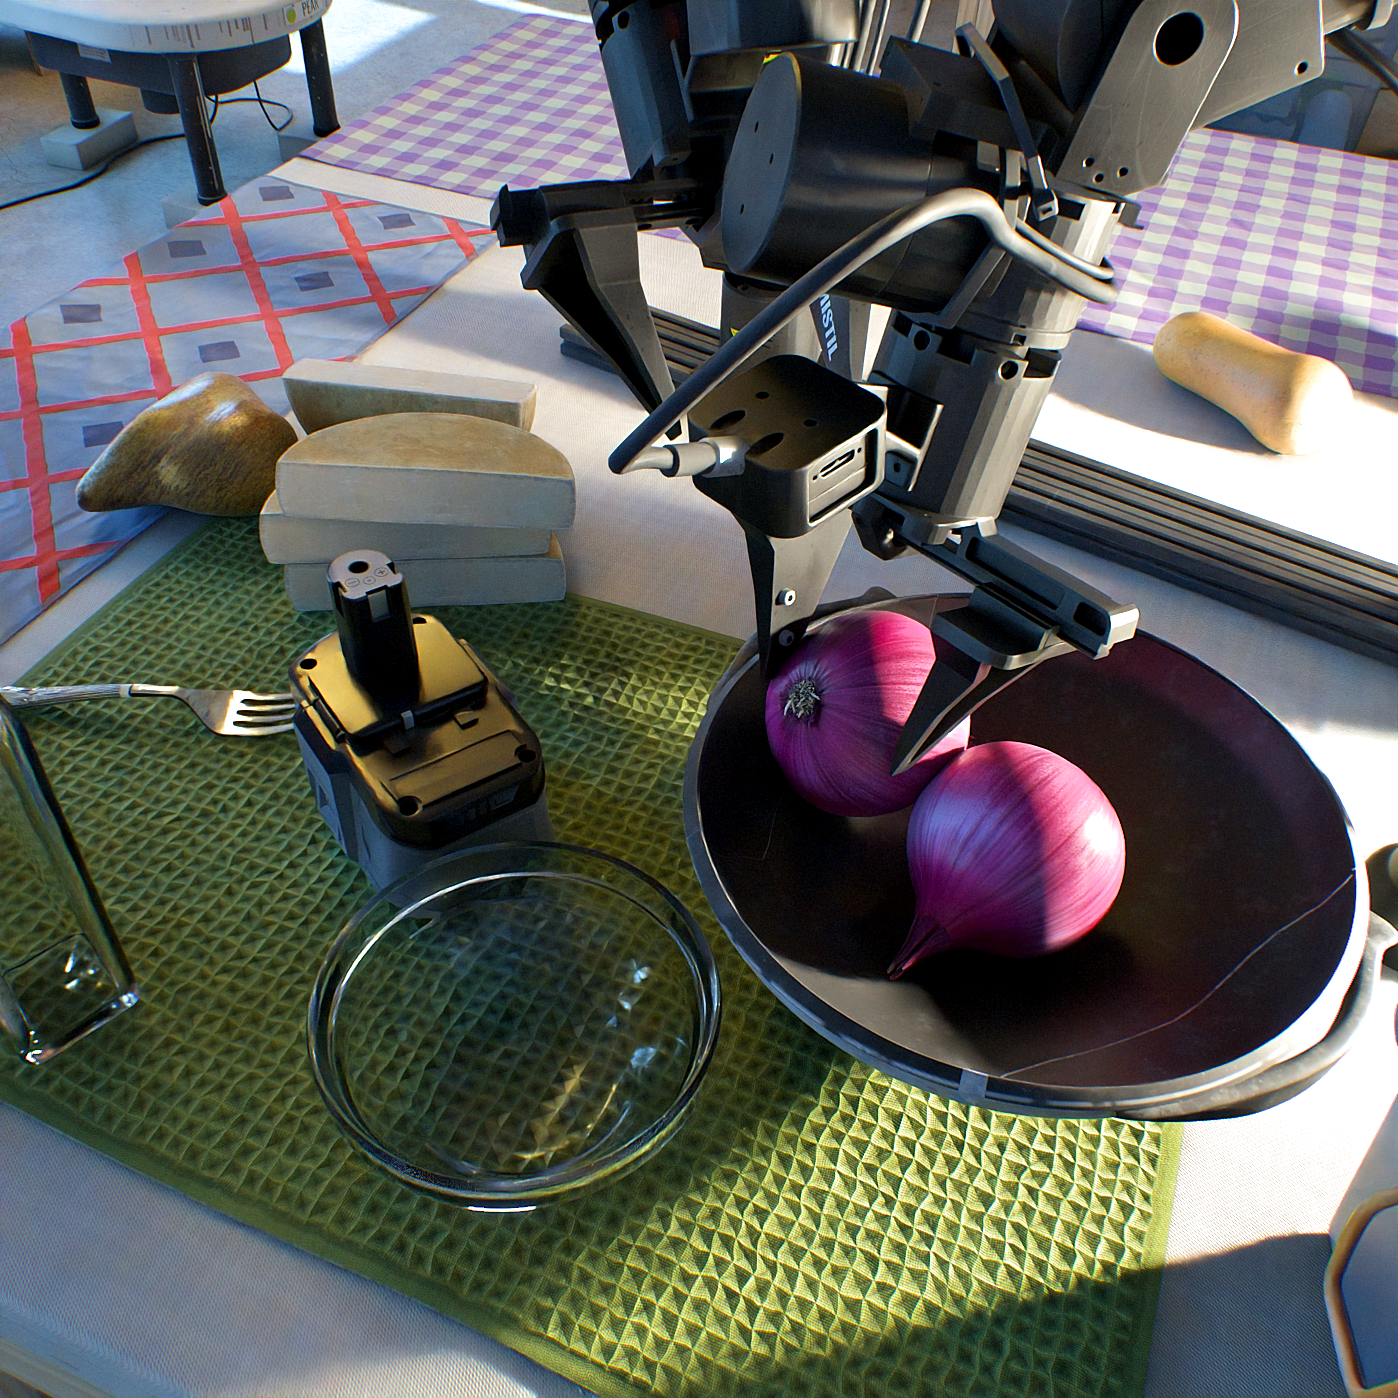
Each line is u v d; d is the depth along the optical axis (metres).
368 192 1.069
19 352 0.878
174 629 0.684
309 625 0.688
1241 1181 0.487
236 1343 0.438
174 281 0.954
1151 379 0.891
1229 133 1.194
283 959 0.542
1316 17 0.363
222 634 0.682
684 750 0.631
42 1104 0.494
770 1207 0.472
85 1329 0.440
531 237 0.494
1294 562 0.722
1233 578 0.711
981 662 0.428
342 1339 0.440
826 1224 0.468
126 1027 0.517
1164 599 0.726
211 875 0.571
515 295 0.953
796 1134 0.492
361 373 0.743
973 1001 0.500
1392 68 0.428
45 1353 0.474
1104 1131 0.496
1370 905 0.556
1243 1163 0.492
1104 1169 0.486
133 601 0.699
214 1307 0.446
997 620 0.442
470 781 0.524
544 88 1.237
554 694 0.656
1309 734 0.654
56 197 2.897
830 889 0.531
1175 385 0.886
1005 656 0.424
